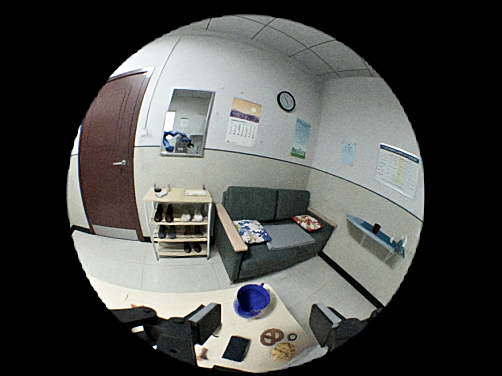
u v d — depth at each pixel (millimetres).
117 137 789
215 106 1121
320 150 1742
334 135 1477
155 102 854
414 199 457
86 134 495
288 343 187
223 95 1099
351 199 1302
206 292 374
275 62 1080
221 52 834
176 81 843
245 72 1051
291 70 1191
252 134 1381
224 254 1144
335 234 1482
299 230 1473
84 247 570
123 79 502
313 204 1888
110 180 891
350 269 1144
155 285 829
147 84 704
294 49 846
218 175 1413
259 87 1185
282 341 204
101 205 884
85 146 544
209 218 1202
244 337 223
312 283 1179
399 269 458
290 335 225
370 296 685
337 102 1292
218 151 1318
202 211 1421
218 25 484
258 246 1146
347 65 678
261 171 1600
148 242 1310
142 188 1110
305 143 1708
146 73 631
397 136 590
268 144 1504
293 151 1677
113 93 520
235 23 466
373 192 1011
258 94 1219
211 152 1293
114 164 832
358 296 820
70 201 507
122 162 886
